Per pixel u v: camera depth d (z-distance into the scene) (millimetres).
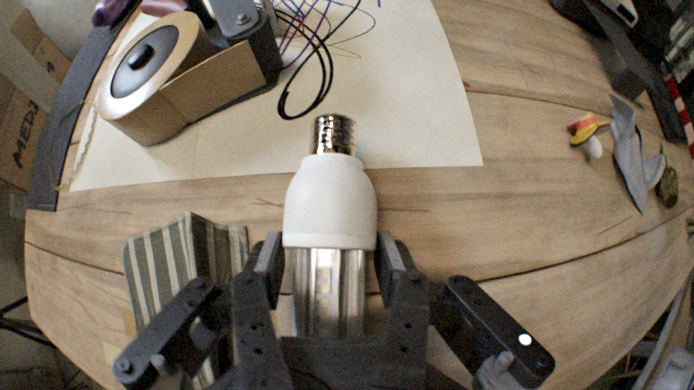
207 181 176
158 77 140
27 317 605
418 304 85
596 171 165
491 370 62
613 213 154
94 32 271
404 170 172
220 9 148
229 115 187
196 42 150
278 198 170
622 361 684
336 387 56
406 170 172
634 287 131
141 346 55
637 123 179
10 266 558
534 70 193
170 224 164
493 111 182
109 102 140
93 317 148
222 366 140
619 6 126
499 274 152
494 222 160
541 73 193
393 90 187
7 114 140
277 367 55
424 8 213
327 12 214
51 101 249
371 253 160
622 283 135
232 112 188
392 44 199
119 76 146
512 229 158
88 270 160
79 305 150
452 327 96
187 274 155
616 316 127
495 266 153
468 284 94
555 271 148
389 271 107
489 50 199
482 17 212
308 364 63
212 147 181
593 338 127
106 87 146
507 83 189
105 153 189
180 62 142
